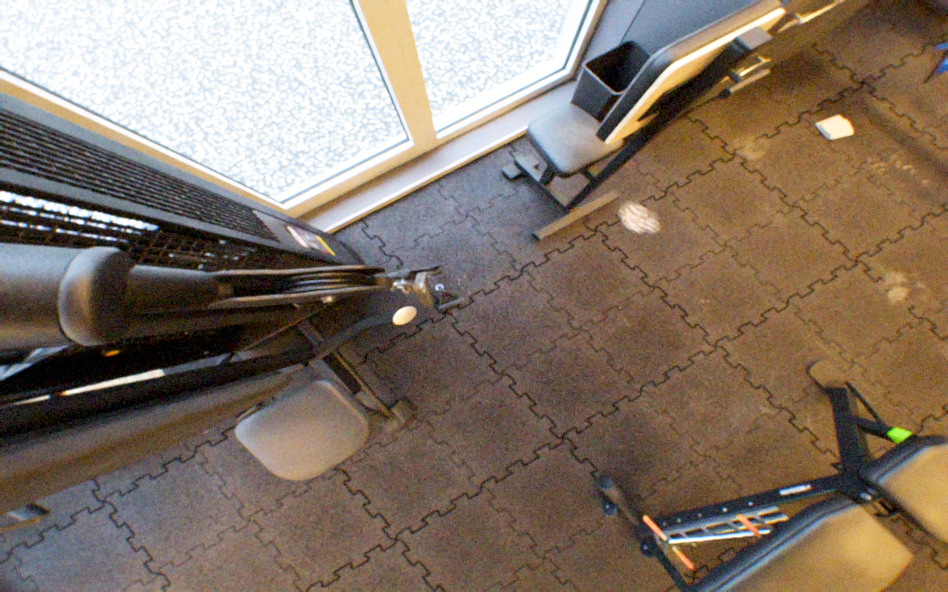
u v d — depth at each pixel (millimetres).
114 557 1176
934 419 1262
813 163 1416
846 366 1290
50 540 1183
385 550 1184
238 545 1184
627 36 1088
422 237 1358
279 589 1164
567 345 1296
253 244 604
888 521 1208
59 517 1194
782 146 1427
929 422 1260
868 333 1309
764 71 488
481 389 1269
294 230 871
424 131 1184
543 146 924
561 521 1201
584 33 1153
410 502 1208
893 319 1318
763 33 443
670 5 921
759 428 1253
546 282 1333
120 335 161
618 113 588
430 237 1358
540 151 949
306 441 788
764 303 1325
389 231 1361
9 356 667
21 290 122
